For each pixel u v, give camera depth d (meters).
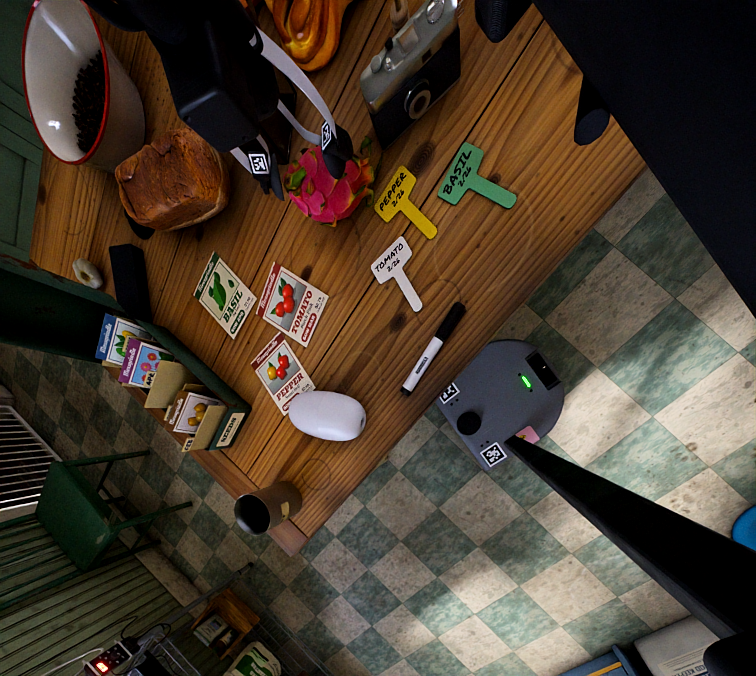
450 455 1.194
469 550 1.274
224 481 0.664
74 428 1.948
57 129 0.510
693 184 0.071
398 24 0.353
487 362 0.929
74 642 1.417
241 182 0.480
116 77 0.446
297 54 0.390
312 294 0.488
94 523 1.386
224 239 0.515
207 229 0.520
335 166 0.347
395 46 0.323
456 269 0.415
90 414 1.858
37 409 2.027
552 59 0.333
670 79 0.063
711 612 0.146
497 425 0.967
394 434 0.507
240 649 1.875
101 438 1.884
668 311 0.875
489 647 1.366
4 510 1.588
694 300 0.851
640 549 0.207
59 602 1.482
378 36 0.376
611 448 1.010
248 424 0.602
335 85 0.405
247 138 0.239
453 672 1.468
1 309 0.475
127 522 1.438
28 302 0.489
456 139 0.378
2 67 1.111
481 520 1.222
